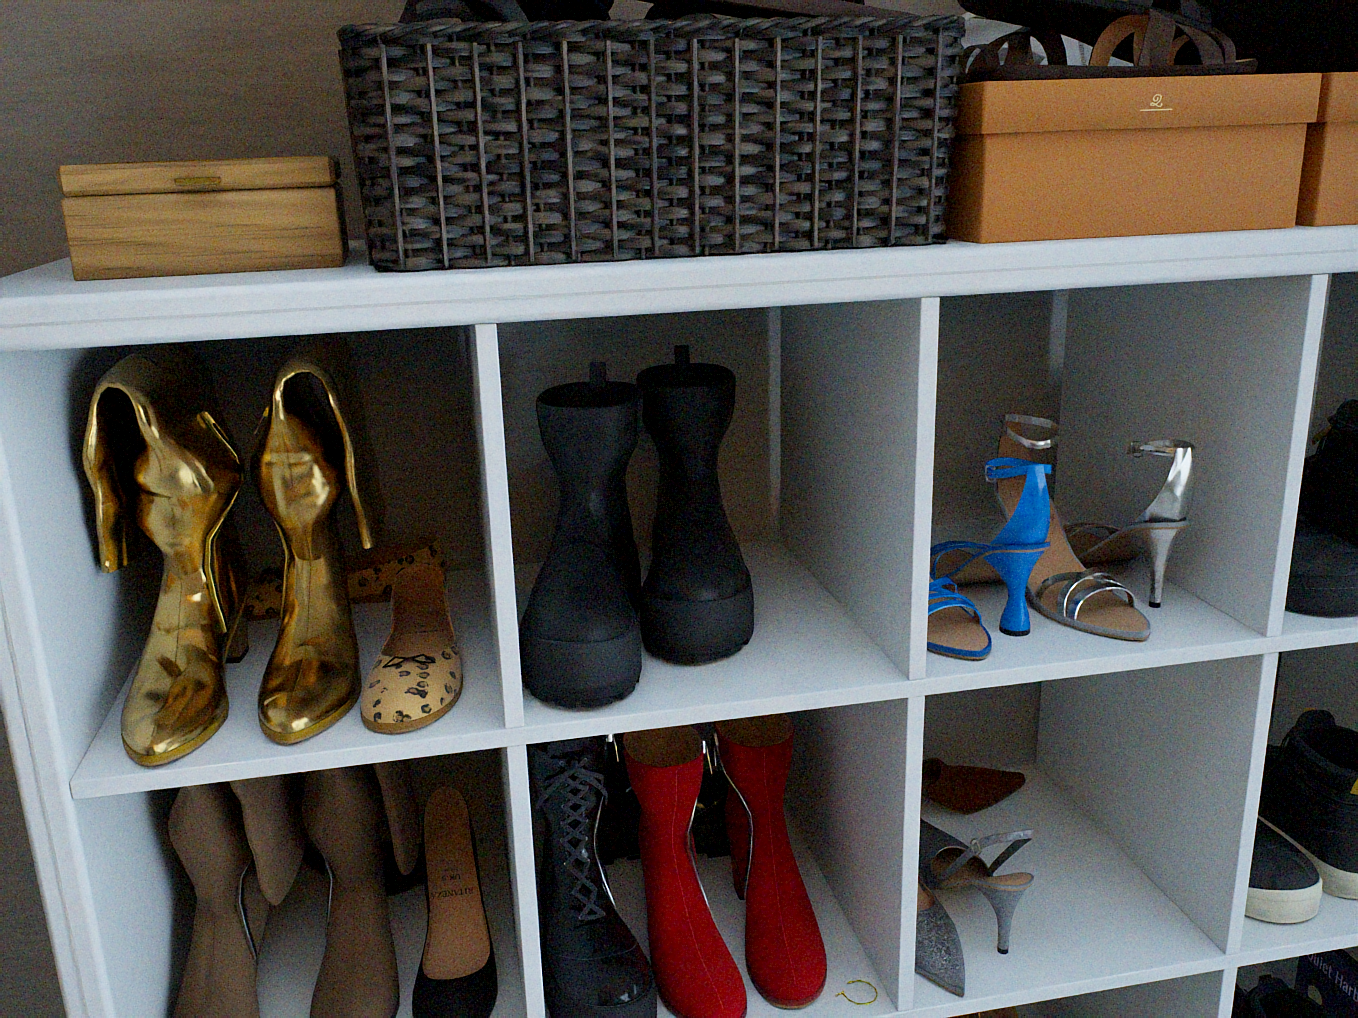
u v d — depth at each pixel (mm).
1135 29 984
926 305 915
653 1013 1077
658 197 880
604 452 1072
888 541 1025
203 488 985
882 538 1039
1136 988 1331
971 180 936
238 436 1245
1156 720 1248
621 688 975
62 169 853
